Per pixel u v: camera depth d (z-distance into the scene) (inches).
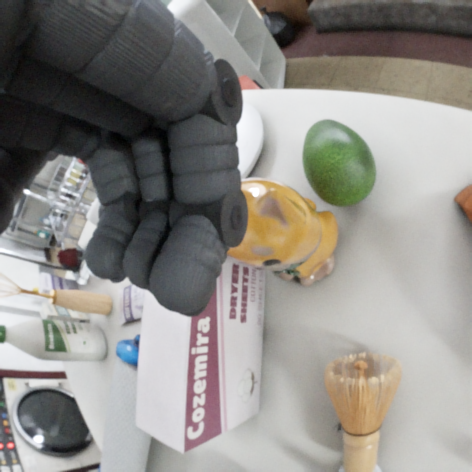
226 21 47.29
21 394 44.19
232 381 7.48
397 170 8.54
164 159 2.33
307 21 64.37
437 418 5.15
